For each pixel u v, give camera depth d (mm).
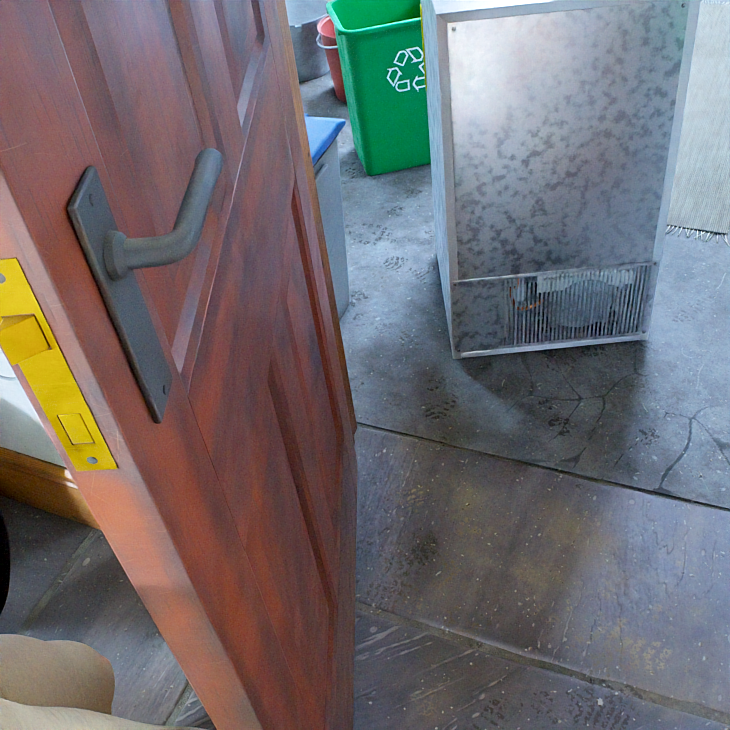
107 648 1554
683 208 2373
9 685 710
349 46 2388
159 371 512
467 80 1522
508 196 1696
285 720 832
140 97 544
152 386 497
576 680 1410
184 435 572
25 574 1700
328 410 1409
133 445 473
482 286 1853
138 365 477
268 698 764
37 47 382
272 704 779
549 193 1693
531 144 1615
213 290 681
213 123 732
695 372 1904
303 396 1170
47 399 439
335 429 1541
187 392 589
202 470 609
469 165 1644
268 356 894
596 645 1450
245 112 883
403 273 2303
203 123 724
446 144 1611
